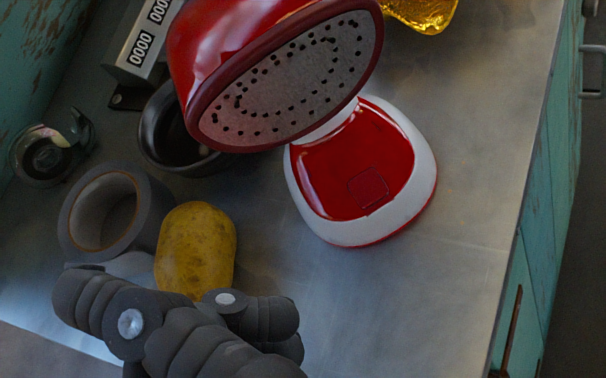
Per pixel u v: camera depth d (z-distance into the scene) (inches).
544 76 19.92
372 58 11.91
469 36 21.71
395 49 22.73
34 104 28.66
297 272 20.38
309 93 11.93
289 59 11.25
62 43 29.55
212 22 11.80
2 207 27.52
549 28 20.60
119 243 21.58
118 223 24.39
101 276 5.73
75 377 61.55
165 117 22.87
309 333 19.30
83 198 23.57
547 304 38.54
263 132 12.18
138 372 5.73
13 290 25.07
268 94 11.61
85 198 23.65
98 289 5.60
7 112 27.47
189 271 18.79
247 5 11.54
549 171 27.70
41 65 28.68
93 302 5.56
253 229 21.78
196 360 4.99
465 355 17.22
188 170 20.32
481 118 20.16
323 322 19.28
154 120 22.48
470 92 20.73
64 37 29.60
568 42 27.06
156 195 22.33
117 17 30.19
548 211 30.04
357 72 11.99
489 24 21.59
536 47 20.48
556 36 20.38
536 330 34.18
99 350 22.14
